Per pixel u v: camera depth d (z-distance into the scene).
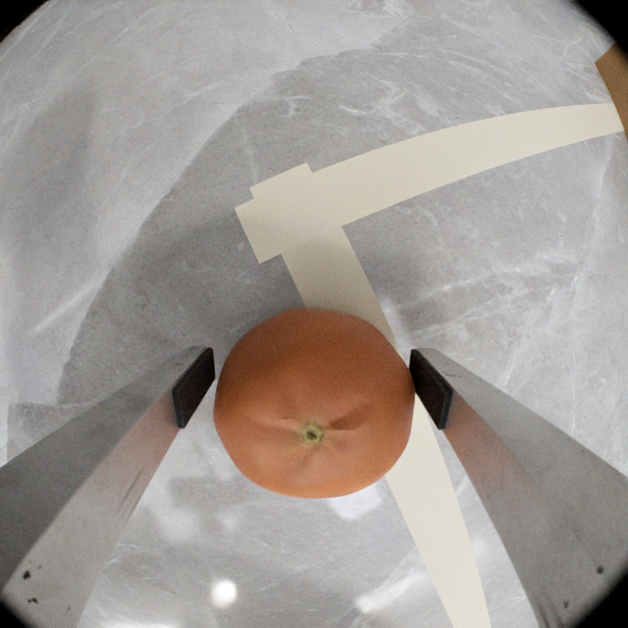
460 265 0.127
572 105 0.126
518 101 0.127
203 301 0.131
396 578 0.125
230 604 0.127
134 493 0.050
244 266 0.130
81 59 0.139
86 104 0.136
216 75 0.133
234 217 0.131
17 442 0.134
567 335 0.124
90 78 0.137
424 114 0.129
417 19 0.130
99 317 0.132
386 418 0.077
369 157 0.129
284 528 0.128
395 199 0.128
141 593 0.129
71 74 0.138
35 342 0.134
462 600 0.122
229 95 0.133
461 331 0.127
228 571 0.128
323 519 0.127
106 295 0.133
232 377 0.086
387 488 0.126
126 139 0.134
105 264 0.133
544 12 0.127
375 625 0.124
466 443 0.061
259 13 0.134
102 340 0.132
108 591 0.130
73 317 0.133
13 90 0.142
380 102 0.130
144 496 0.130
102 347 0.132
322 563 0.127
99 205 0.134
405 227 0.128
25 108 0.140
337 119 0.130
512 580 0.121
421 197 0.128
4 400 0.135
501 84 0.128
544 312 0.125
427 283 0.128
